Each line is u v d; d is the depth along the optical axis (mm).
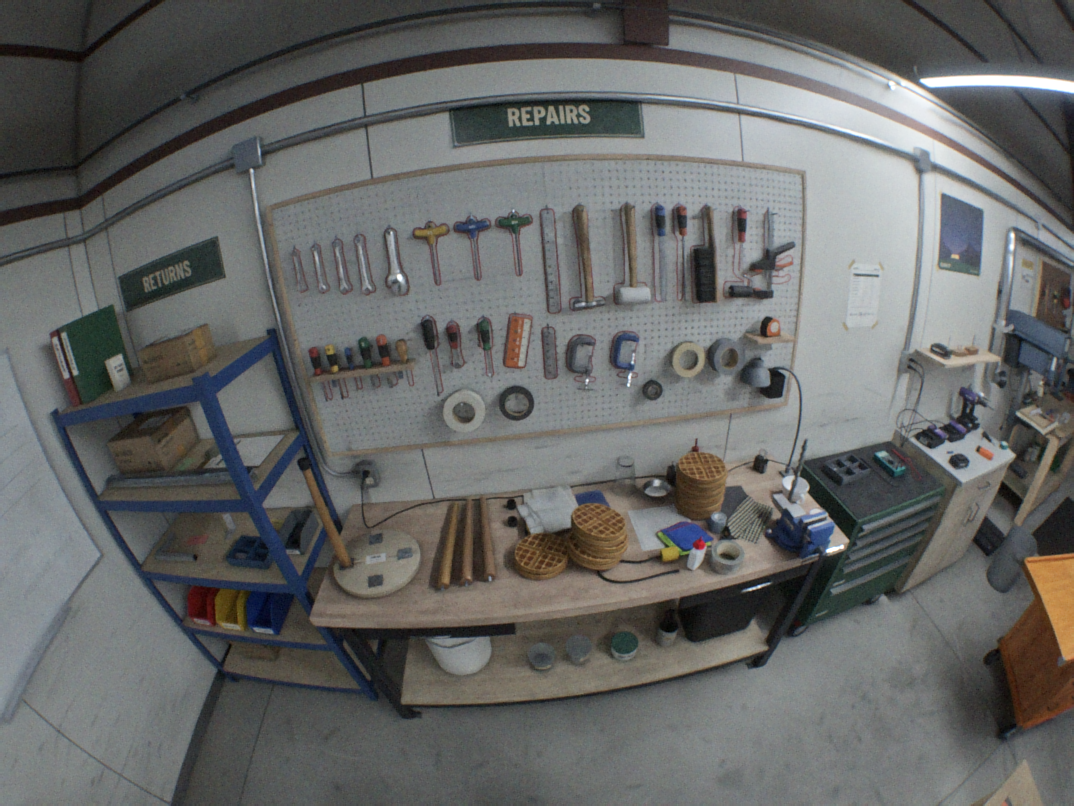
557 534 1416
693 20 915
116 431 1303
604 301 1294
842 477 1442
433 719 1562
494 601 1174
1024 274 1259
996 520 1740
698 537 1278
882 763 870
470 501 1591
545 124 1092
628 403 1497
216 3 734
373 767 1319
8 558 597
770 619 1802
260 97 964
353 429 1486
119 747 758
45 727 452
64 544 894
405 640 1986
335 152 1086
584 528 1236
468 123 1080
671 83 1029
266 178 1094
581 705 1585
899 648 1350
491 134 1100
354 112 1034
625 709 1533
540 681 1547
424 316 1321
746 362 1448
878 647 1414
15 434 728
